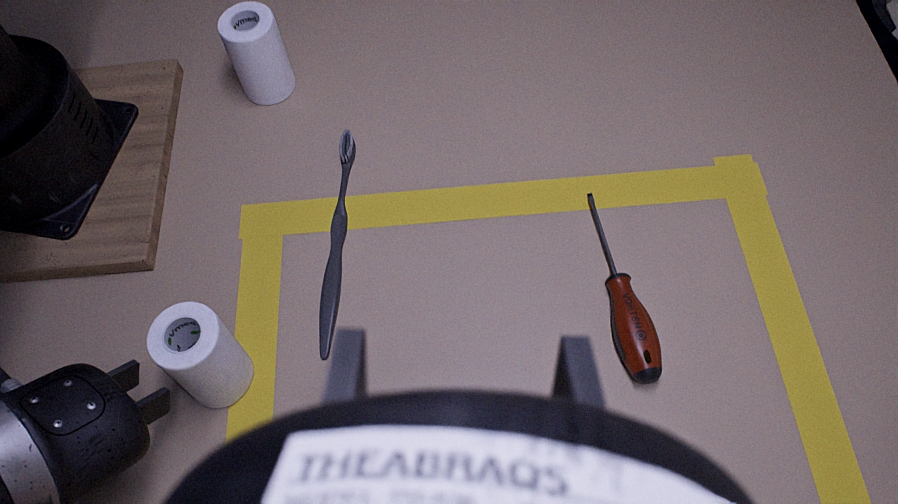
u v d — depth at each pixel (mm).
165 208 555
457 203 546
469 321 498
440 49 625
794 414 456
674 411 461
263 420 469
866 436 447
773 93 586
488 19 641
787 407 459
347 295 512
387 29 640
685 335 486
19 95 478
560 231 530
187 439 465
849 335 481
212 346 415
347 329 105
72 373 385
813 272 505
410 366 484
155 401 405
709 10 636
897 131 563
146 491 450
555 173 556
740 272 508
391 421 70
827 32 618
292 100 604
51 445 345
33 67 500
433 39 632
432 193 551
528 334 492
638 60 610
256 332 500
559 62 612
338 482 64
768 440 449
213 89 614
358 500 61
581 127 577
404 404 73
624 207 538
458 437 67
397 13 650
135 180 549
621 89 595
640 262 515
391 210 545
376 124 587
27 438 334
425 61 619
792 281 502
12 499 323
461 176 558
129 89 595
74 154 513
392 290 512
